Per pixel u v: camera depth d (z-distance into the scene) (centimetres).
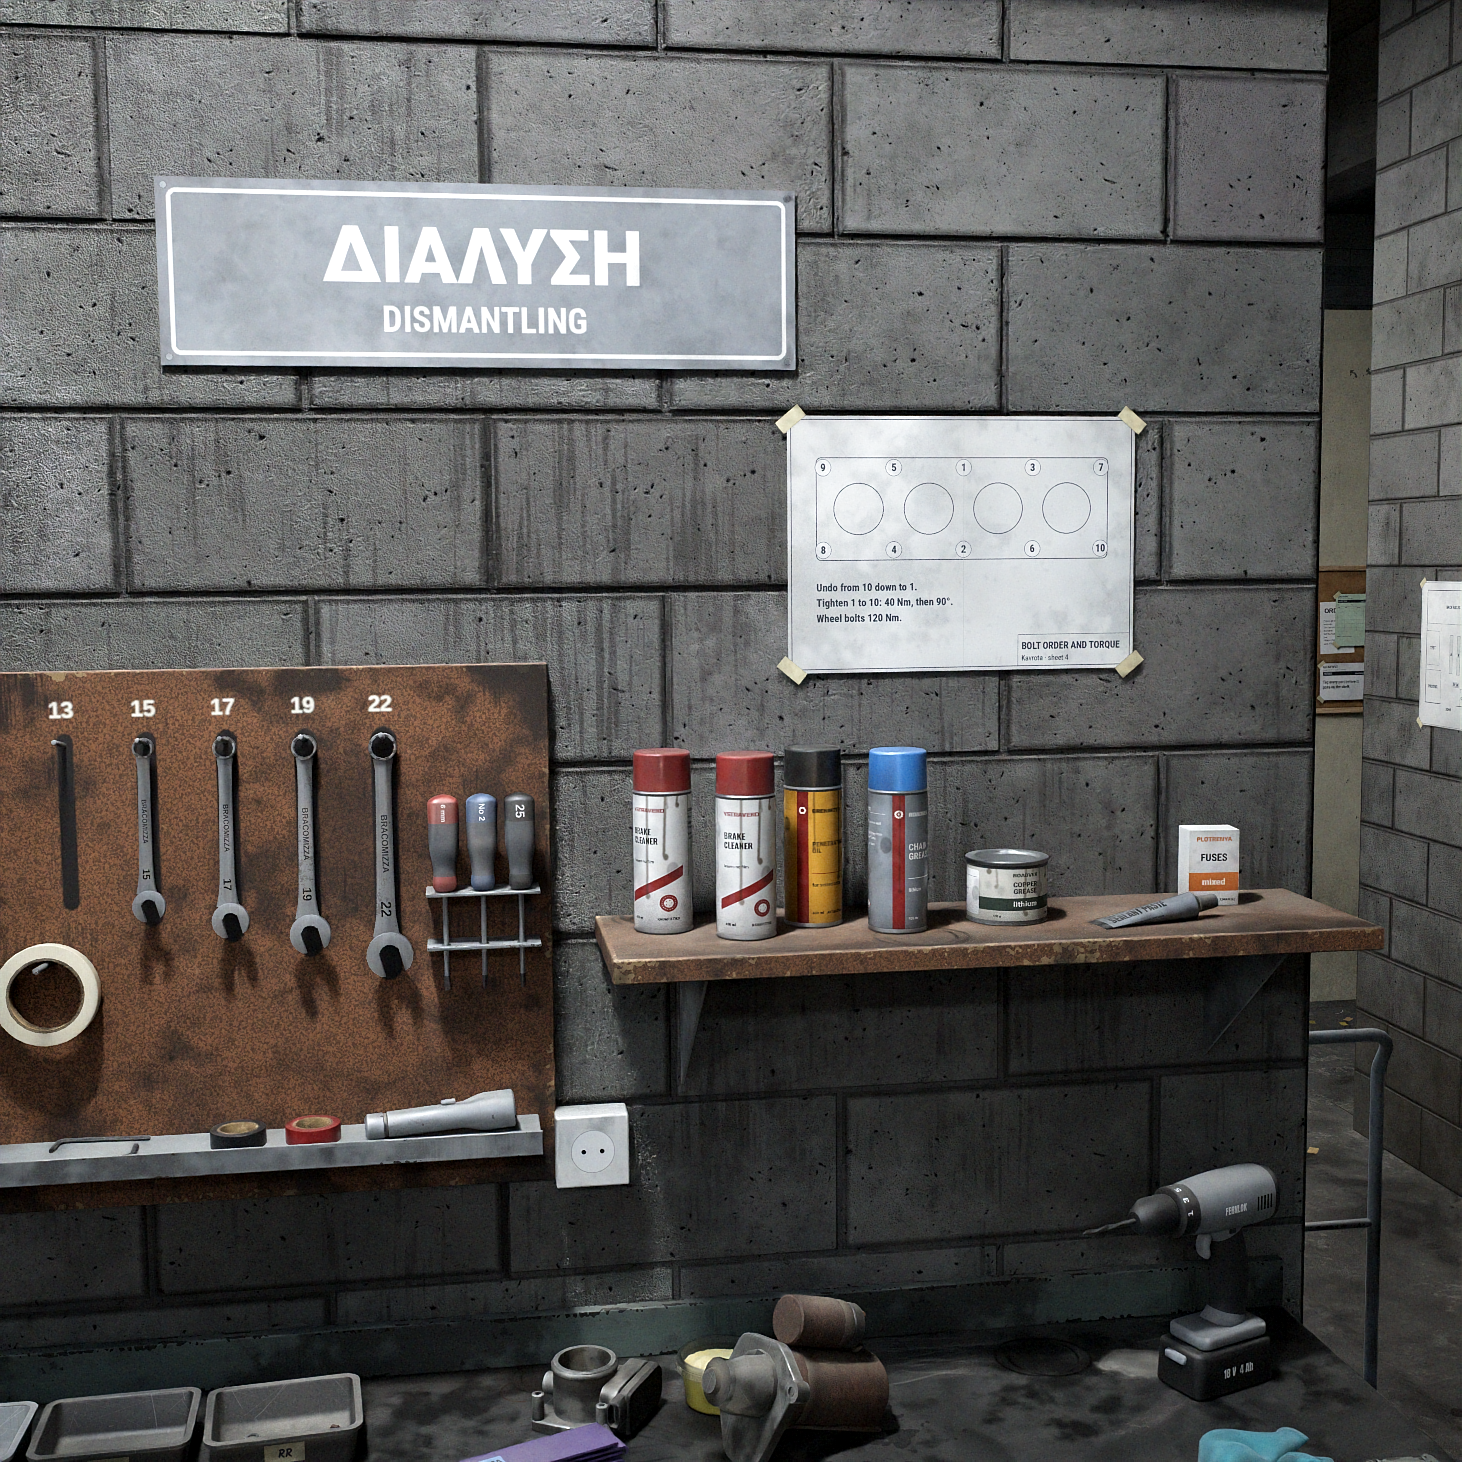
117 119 186.8
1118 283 205.6
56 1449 184.1
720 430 199.7
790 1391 176.6
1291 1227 219.9
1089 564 207.7
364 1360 200.7
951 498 204.4
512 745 197.4
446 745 196.3
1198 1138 216.9
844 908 205.2
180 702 191.4
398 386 193.8
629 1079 204.8
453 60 191.7
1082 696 209.4
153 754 191.4
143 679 190.5
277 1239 200.1
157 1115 194.9
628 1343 205.4
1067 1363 203.1
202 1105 195.6
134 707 190.7
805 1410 179.7
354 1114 198.4
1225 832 203.9
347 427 193.3
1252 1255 219.4
